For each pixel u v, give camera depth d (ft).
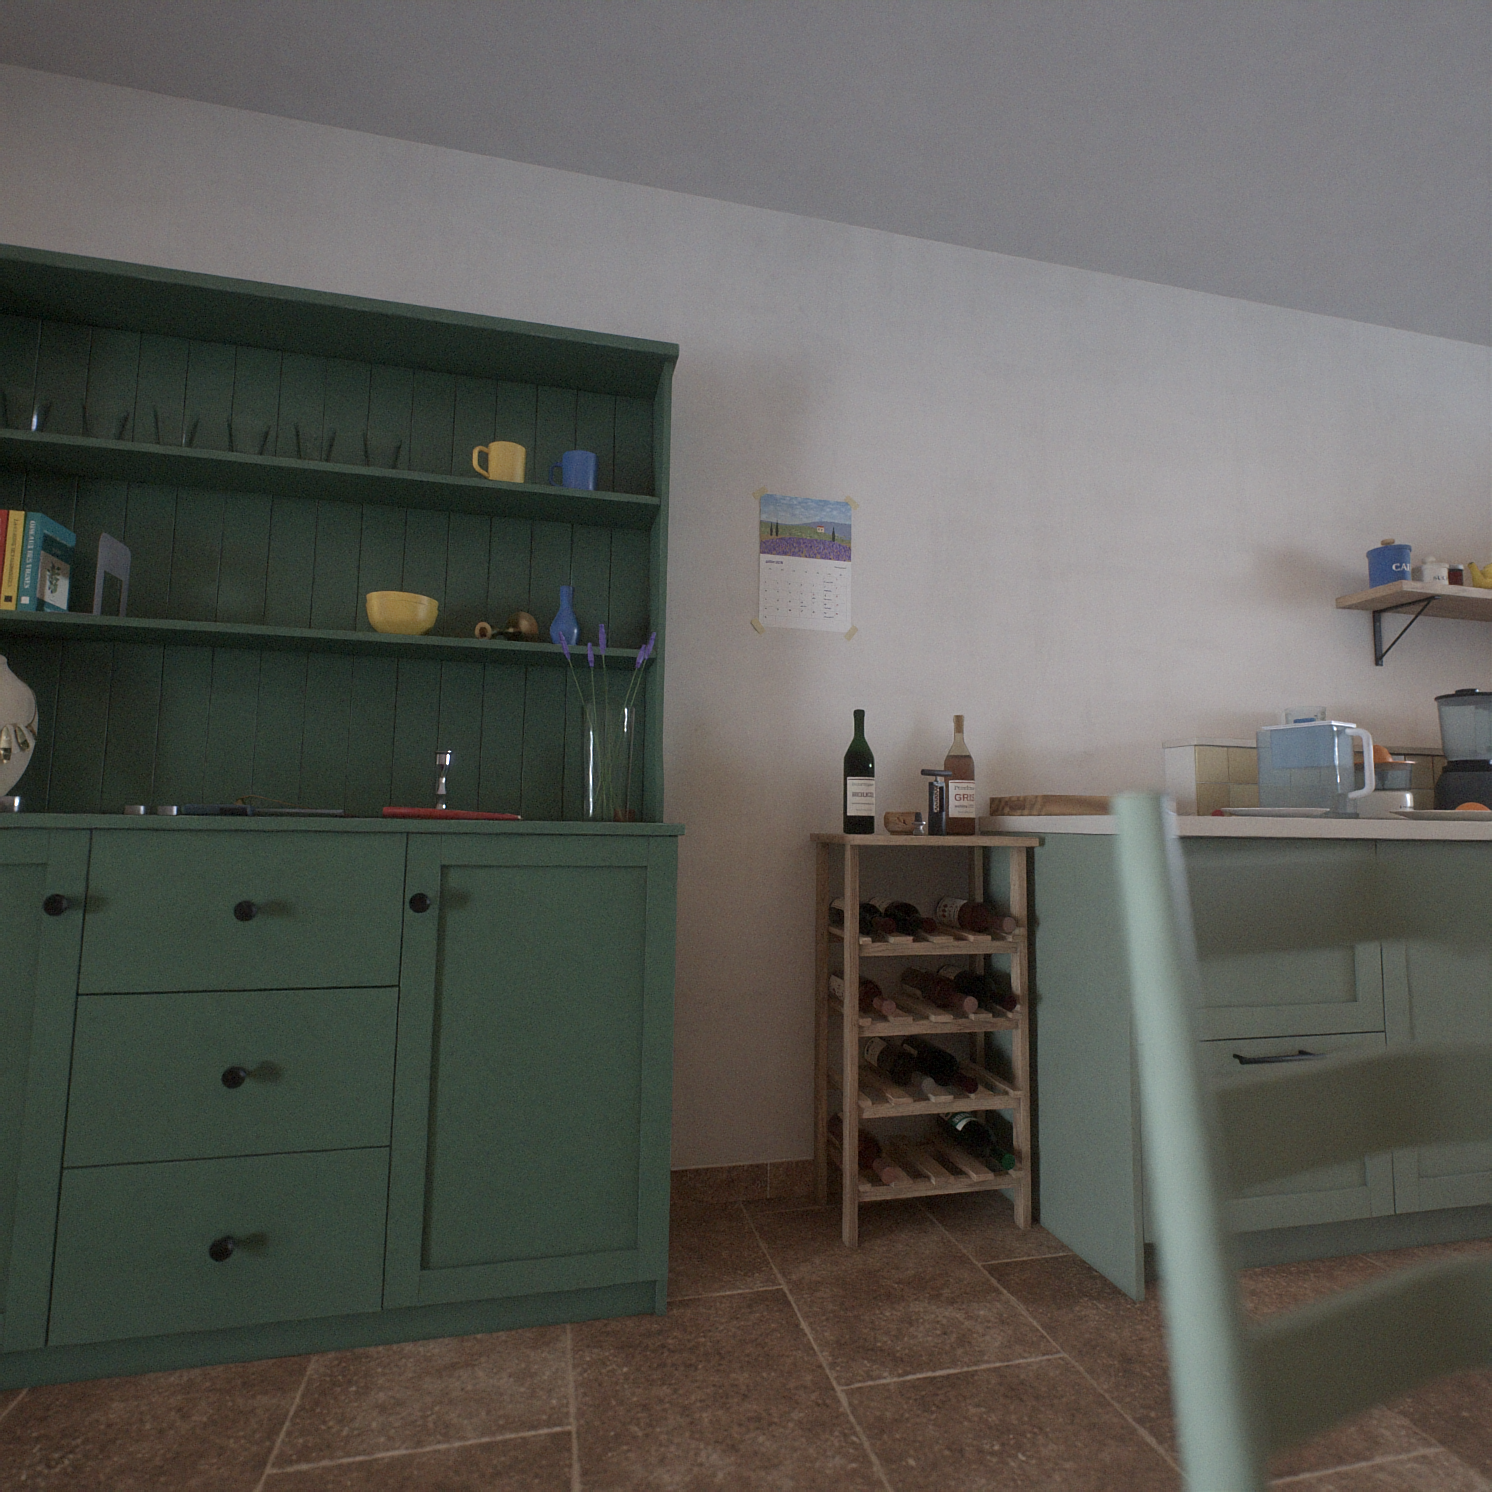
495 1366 4.530
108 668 5.823
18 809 4.779
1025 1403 4.305
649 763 6.317
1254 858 1.528
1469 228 7.500
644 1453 3.923
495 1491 3.688
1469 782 7.379
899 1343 4.787
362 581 6.260
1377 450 8.799
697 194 7.240
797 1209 6.444
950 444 7.623
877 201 7.288
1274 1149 1.419
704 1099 6.605
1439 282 8.241
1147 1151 5.353
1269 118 6.376
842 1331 4.892
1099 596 7.851
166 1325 4.379
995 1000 6.243
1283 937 1.542
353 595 6.236
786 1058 6.785
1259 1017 5.635
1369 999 5.856
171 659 5.918
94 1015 4.423
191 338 6.128
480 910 4.940
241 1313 4.461
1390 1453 3.998
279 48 5.925
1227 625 8.162
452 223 6.740
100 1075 4.406
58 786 5.692
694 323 7.148
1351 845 5.934
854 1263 5.653
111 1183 4.376
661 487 6.241
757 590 7.072
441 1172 4.770
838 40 5.798
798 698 7.074
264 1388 4.327
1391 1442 4.070
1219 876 1.487
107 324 5.969
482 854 4.945
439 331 5.991
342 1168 4.632
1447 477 8.995
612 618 6.673
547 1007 4.980
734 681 6.957
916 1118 6.997
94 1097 4.391
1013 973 6.411
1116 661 7.833
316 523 6.224
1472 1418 4.247
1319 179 6.964
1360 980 5.852
